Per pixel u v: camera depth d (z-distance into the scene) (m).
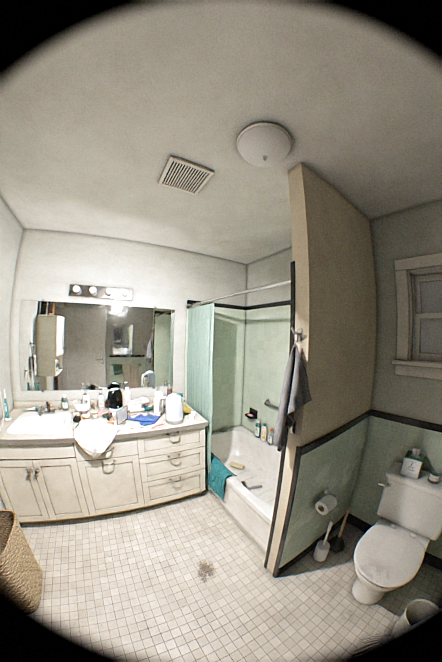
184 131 0.725
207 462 1.774
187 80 0.470
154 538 1.166
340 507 1.226
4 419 1.095
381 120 0.534
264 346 2.383
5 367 1.257
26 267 1.410
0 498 0.801
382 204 1.119
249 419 2.558
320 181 0.986
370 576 0.552
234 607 0.676
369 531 0.839
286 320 2.109
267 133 0.683
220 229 1.760
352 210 1.184
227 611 0.649
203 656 0.379
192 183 1.103
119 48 0.303
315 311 0.919
